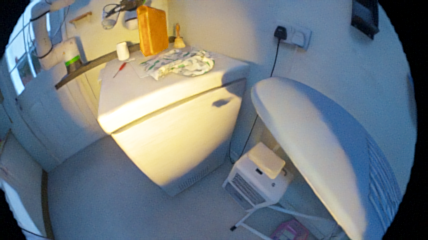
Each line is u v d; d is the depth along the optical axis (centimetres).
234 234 61.5
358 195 5.6
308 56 30.3
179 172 60.2
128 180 87.6
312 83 34.0
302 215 42.2
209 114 46.0
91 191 71.7
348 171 9.1
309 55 29.8
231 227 64.6
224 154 88.0
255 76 55.7
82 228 41.8
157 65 34.4
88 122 96.5
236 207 76.8
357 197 5.5
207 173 92.1
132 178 89.5
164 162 46.3
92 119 98.3
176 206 77.0
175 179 62.7
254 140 76.6
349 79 19.7
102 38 63.8
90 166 89.7
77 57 44.7
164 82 30.7
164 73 33.5
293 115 17.9
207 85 36.3
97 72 78.8
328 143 13.4
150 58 48.8
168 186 63.1
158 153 40.8
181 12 70.8
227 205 78.3
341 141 13.4
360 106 18.5
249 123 74.1
